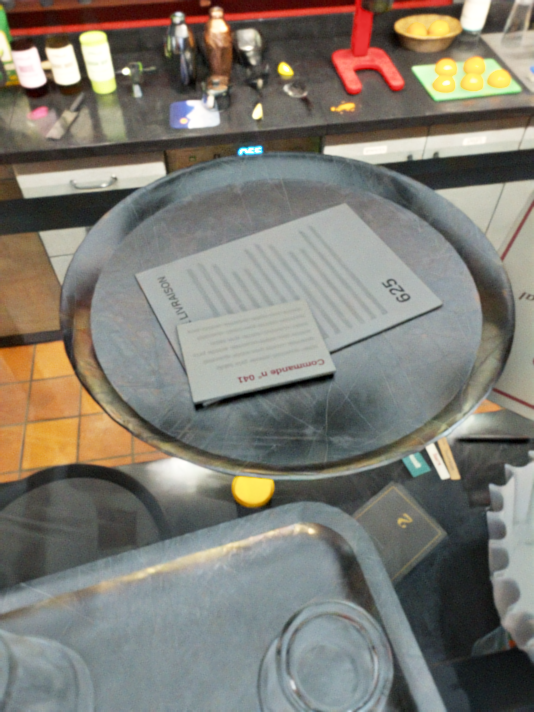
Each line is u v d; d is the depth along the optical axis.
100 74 1.809
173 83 1.904
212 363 0.408
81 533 0.919
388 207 0.530
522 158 0.603
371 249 0.489
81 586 0.306
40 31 1.982
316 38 2.114
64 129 1.715
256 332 0.426
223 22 1.731
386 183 0.536
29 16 1.941
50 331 2.327
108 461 2.044
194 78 1.831
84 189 1.755
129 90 1.875
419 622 0.855
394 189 0.533
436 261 0.483
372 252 0.486
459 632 0.846
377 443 0.374
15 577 0.876
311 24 2.071
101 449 2.076
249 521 0.328
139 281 0.467
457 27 2.040
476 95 1.832
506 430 1.062
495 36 2.108
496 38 2.102
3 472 2.021
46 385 2.255
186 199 0.540
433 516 0.959
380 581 0.307
